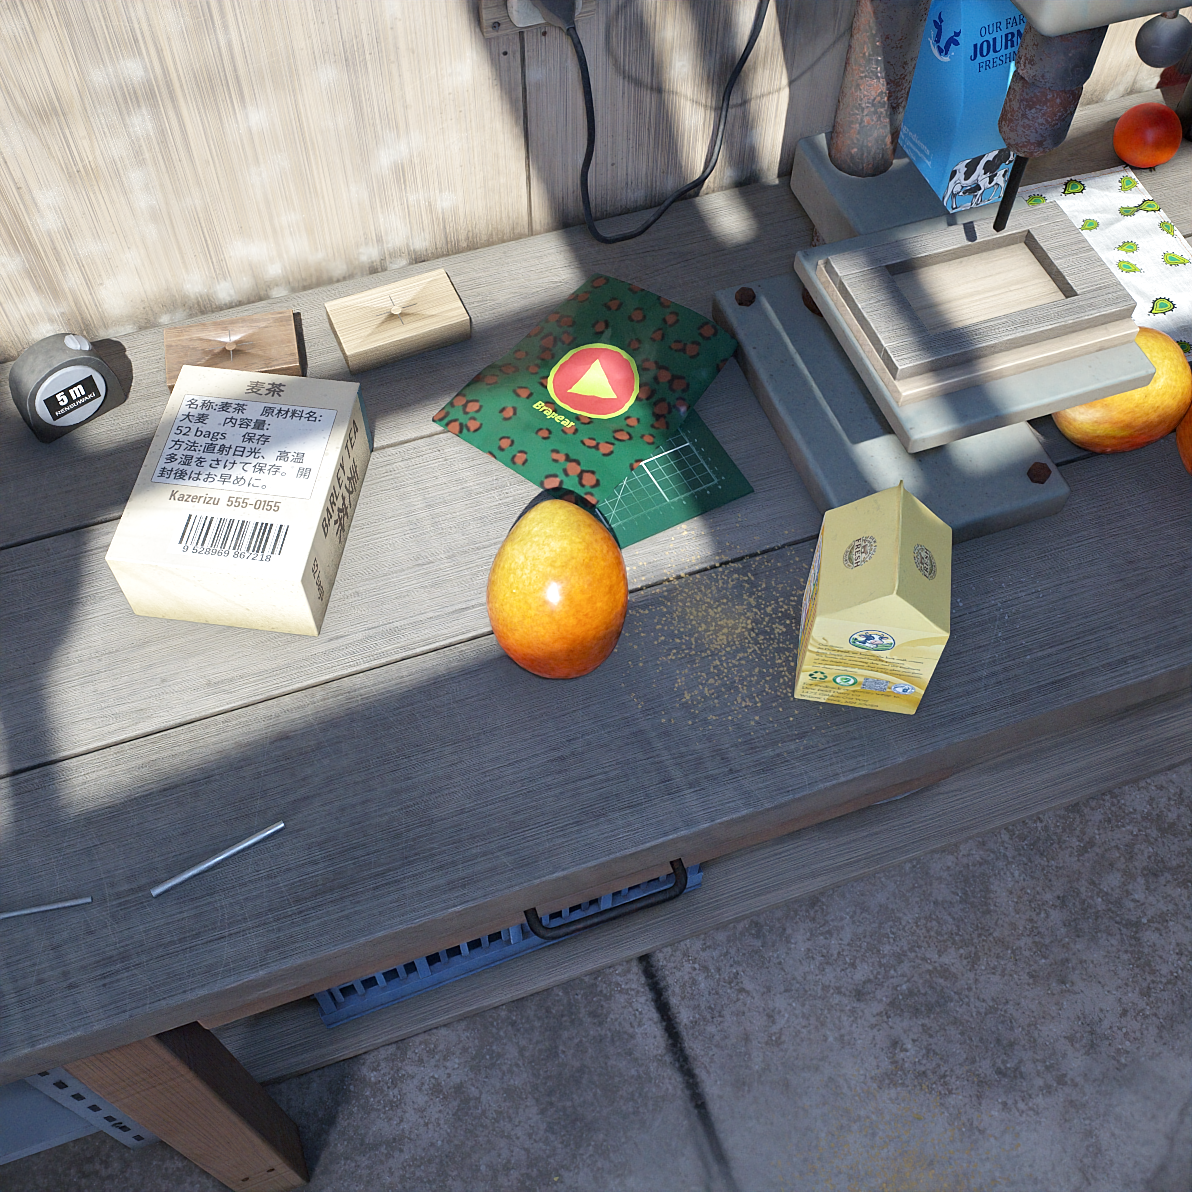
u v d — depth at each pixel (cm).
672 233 111.8
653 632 90.4
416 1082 149.2
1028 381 80.4
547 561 80.0
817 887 144.3
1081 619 91.2
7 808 83.1
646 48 100.9
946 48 95.0
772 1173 144.2
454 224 108.5
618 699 87.6
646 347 101.7
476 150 103.2
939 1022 153.2
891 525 78.6
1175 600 92.1
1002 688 88.2
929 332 80.9
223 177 97.3
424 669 88.7
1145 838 165.8
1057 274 82.7
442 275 105.5
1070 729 154.9
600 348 102.7
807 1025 153.0
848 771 84.9
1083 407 90.9
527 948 138.8
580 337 103.4
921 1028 152.9
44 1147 134.8
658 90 104.5
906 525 78.9
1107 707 90.8
